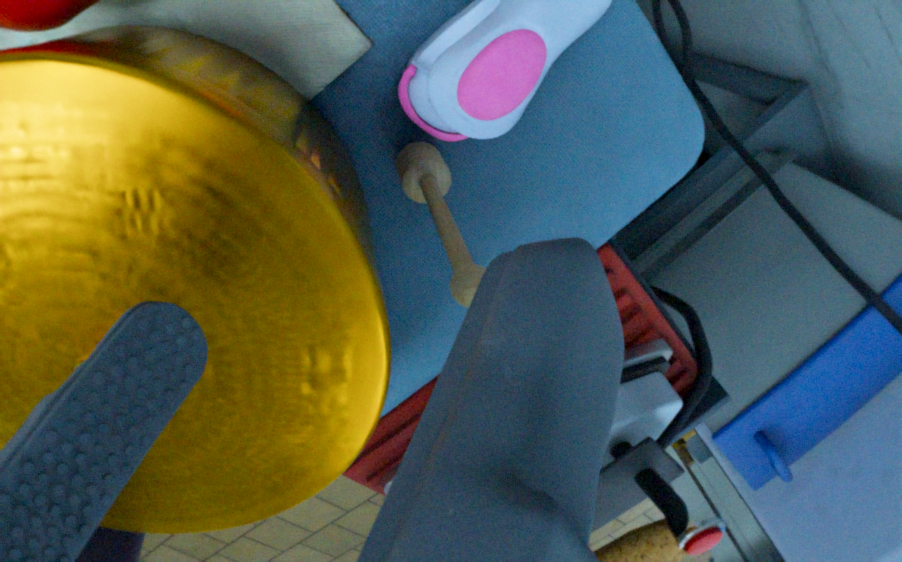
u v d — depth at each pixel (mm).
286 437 186
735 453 454
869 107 513
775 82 626
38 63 106
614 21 213
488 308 55
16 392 155
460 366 50
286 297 155
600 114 235
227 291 150
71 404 94
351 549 1964
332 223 145
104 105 116
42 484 85
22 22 127
